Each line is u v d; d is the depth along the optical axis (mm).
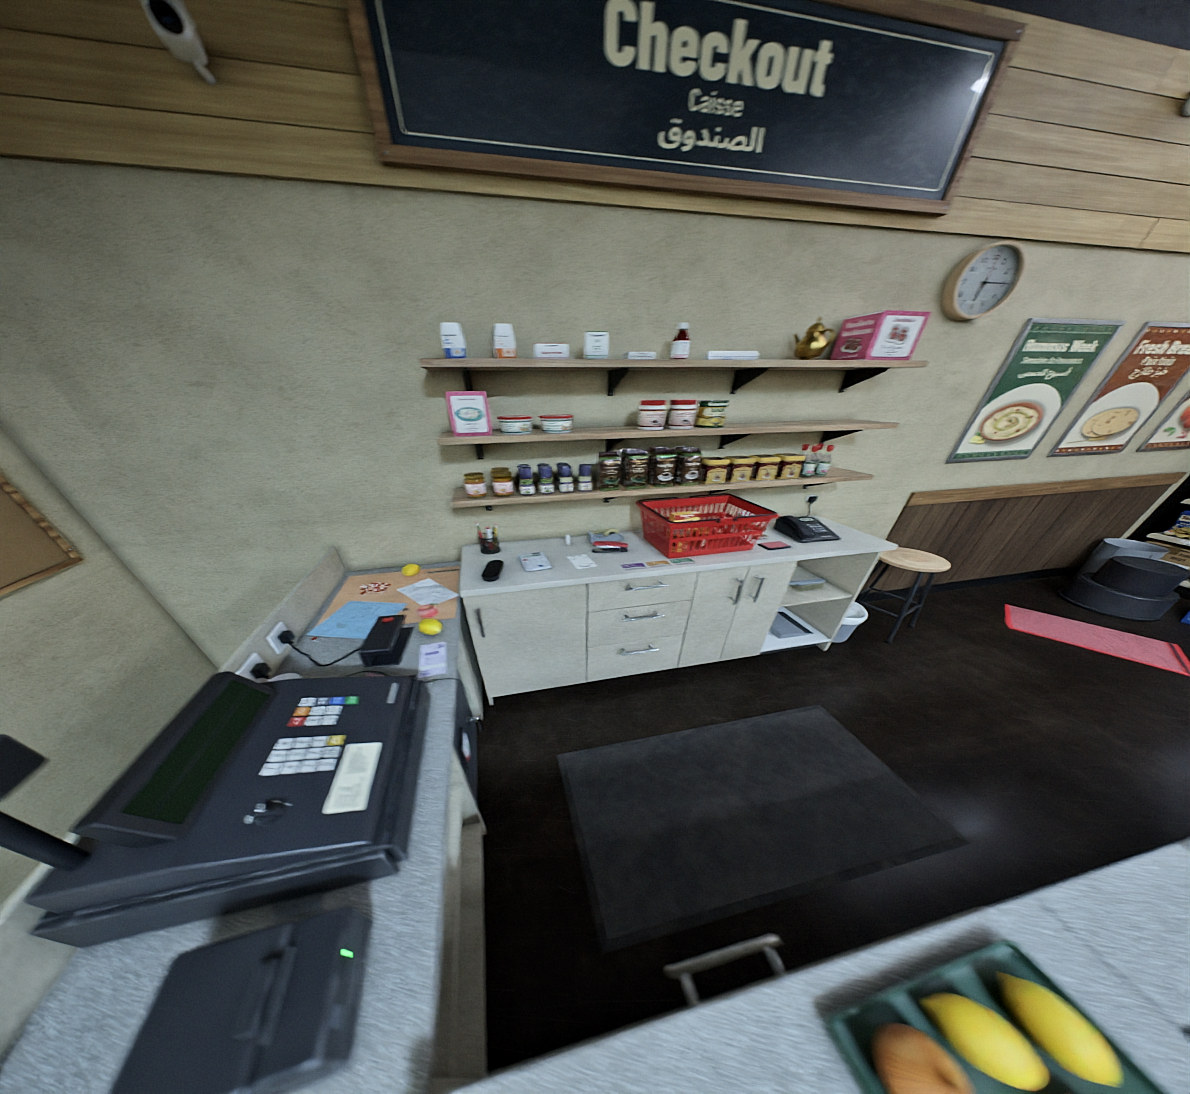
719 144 1068
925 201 1247
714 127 1046
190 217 965
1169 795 1339
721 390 1515
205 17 801
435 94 912
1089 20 1104
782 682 1870
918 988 448
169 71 829
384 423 1331
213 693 668
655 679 1898
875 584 2346
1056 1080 388
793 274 1328
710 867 1148
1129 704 1720
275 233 1012
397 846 579
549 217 1108
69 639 1208
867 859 1163
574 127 991
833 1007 438
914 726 1621
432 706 923
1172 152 1340
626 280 1236
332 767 645
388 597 1410
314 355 1180
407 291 1138
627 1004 897
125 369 1107
